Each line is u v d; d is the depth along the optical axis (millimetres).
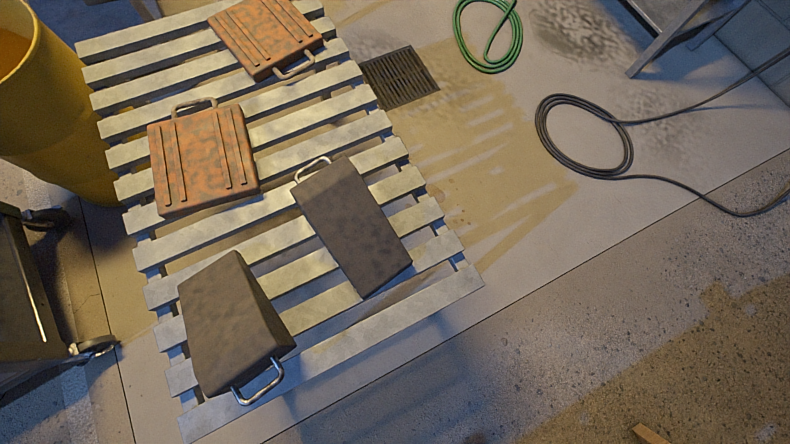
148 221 710
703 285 1353
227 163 726
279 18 861
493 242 1377
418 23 1752
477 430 1152
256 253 697
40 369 1003
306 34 854
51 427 1106
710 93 1677
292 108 1548
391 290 1297
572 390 1205
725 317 1314
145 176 743
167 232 1334
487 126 1559
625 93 1657
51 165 1067
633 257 1380
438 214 742
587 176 1495
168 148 732
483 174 1477
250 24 857
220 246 1325
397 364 1211
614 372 1231
